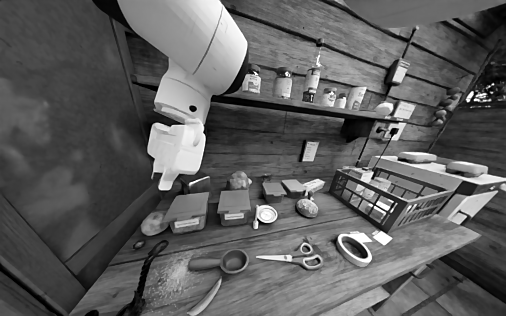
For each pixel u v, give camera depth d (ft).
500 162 3.183
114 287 0.874
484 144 3.376
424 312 2.802
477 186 1.875
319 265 1.100
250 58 1.859
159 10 0.356
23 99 0.702
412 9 0.165
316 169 3.172
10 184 0.657
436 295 3.128
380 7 0.174
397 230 1.635
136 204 1.520
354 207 1.937
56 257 0.807
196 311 0.784
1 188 0.630
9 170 0.654
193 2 0.376
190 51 0.452
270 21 1.753
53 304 0.794
